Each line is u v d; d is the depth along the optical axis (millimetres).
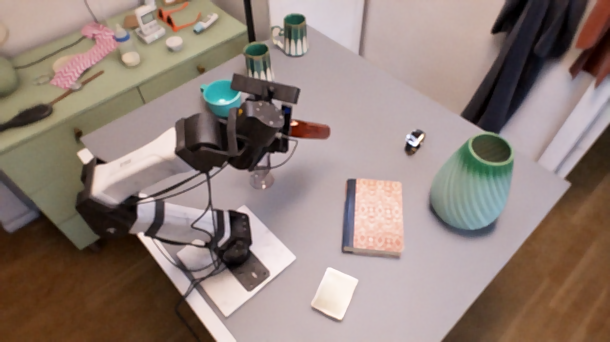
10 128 1342
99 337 1694
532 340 1673
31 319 1742
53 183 1490
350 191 1100
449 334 1691
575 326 1707
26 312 1761
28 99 1429
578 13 1260
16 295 1808
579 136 1572
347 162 1205
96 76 1501
